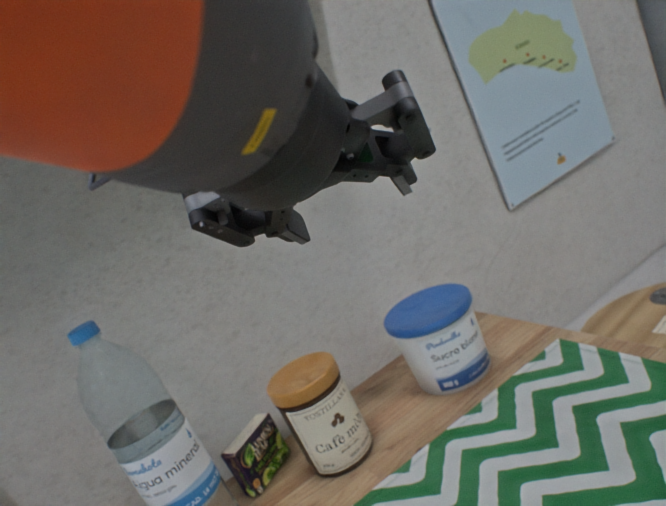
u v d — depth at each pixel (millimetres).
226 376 808
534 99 1001
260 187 232
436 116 929
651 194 1168
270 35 155
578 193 1079
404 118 269
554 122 1025
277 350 839
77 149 139
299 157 227
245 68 151
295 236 366
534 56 995
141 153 154
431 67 919
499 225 1002
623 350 674
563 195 1063
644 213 1163
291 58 170
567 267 1081
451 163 949
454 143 949
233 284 803
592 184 1094
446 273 960
